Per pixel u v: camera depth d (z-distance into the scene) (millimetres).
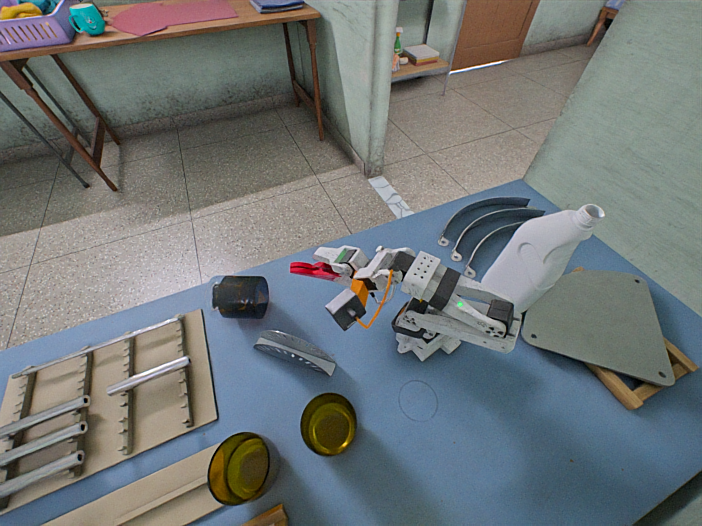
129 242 1692
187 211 1846
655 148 580
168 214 1832
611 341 490
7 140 2104
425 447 424
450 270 353
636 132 599
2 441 413
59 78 1975
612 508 380
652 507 380
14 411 441
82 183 1977
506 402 459
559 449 420
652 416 444
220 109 2506
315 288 592
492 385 474
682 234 588
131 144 2335
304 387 476
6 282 1532
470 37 2907
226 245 1668
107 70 2041
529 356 502
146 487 396
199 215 1823
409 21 2600
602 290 550
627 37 563
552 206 730
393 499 389
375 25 1320
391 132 2393
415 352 503
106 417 449
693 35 488
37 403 462
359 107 1753
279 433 437
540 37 3282
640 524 403
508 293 500
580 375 482
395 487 396
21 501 389
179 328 520
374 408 456
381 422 444
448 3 2620
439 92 2832
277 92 2598
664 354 475
